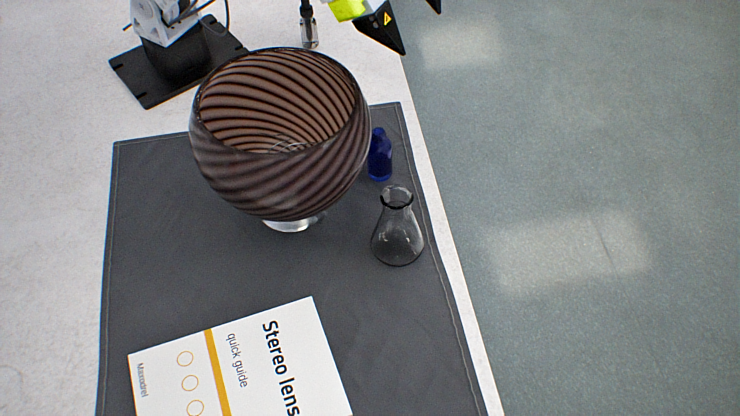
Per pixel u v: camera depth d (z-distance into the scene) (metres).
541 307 1.790
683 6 2.511
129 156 0.940
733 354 1.693
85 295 0.811
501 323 1.766
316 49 1.062
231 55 1.047
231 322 0.776
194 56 1.016
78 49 1.082
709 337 1.723
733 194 1.989
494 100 2.253
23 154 0.951
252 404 0.717
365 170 0.910
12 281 0.826
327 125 0.846
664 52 2.365
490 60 2.371
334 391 0.722
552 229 1.937
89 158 0.942
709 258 1.862
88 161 0.939
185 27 0.988
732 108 2.194
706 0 2.527
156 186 0.907
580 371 1.681
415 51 2.413
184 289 0.810
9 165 0.939
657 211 1.962
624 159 2.082
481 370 0.737
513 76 2.319
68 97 1.017
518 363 1.699
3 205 0.897
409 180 0.898
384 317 0.779
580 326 1.753
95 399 0.733
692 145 2.106
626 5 2.526
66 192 0.907
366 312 0.783
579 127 2.168
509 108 2.229
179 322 0.784
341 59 1.046
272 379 0.733
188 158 0.934
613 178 2.039
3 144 0.963
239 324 0.774
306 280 0.812
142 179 0.915
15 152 0.953
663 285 1.816
